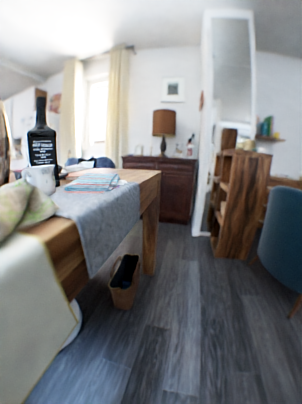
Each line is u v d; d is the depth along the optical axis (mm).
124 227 351
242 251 1128
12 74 1537
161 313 714
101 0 769
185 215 1766
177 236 1574
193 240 1495
